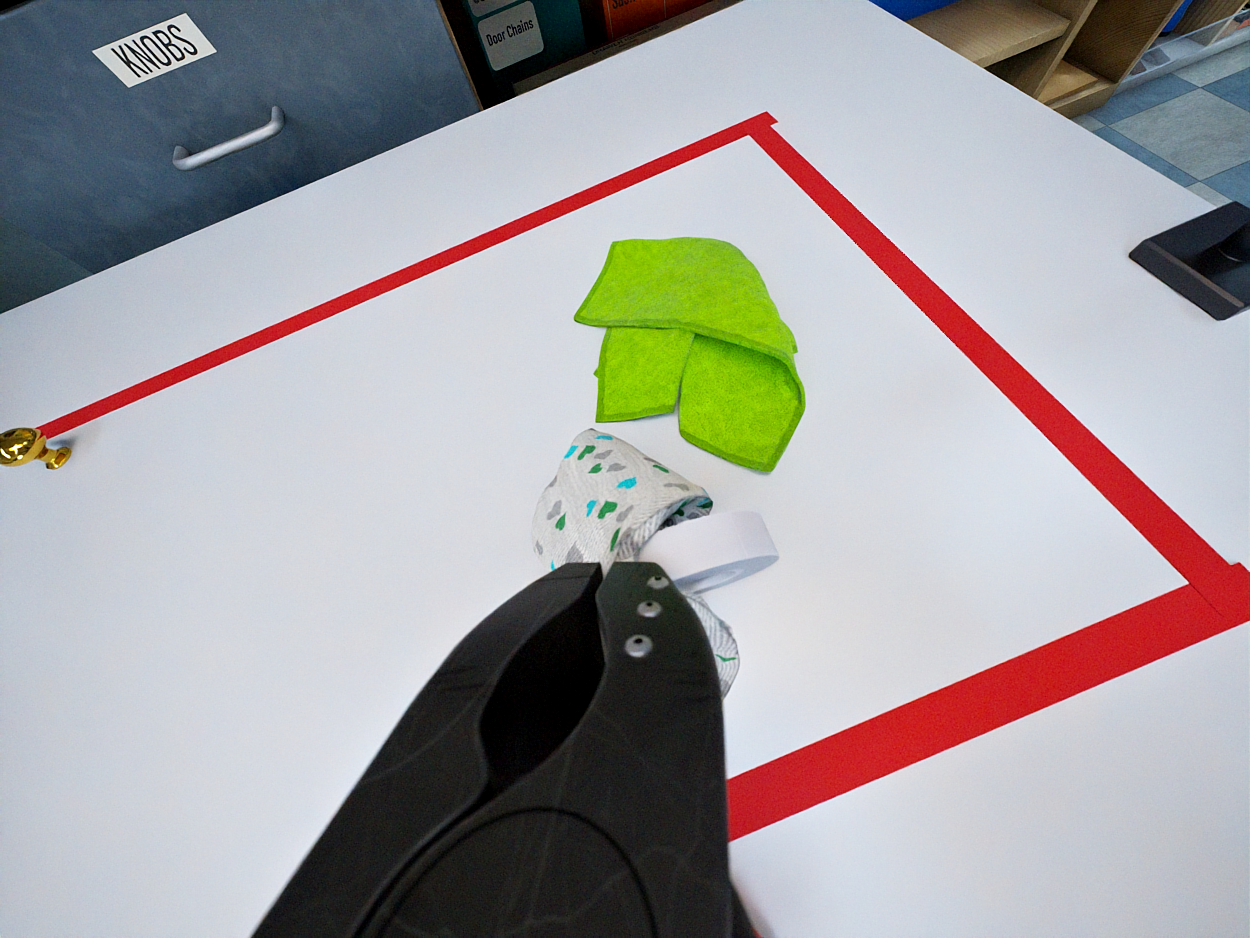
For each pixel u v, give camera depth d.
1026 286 0.253
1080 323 0.238
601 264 0.318
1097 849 0.156
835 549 0.212
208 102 0.415
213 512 0.284
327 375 0.317
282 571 0.257
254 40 0.392
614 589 0.120
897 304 0.262
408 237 0.369
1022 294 0.251
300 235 0.396
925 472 0.220
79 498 0.308
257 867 0.197
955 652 0.187
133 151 0.425
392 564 0.247
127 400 0.342
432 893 0.056
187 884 0.199
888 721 0.181
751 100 0.368
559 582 0.127
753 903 0.165
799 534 0.217
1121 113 1.232
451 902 0.055
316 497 0.275
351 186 0.416
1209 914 0.146
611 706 0.079
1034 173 0.286
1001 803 0.165
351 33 0.409
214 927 0.190
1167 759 0.163
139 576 0.273
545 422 0.269
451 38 0.448
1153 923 0.147
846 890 0.162
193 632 0.251
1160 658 0.175
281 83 0.421
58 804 0.223
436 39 0.433
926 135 0.317
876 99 0.342
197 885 0.198
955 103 0.325
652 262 0.297
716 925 0.051
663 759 0.069
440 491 0.262
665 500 0.163
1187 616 0.179
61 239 0.462
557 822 0.062
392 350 0.317
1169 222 0.255
